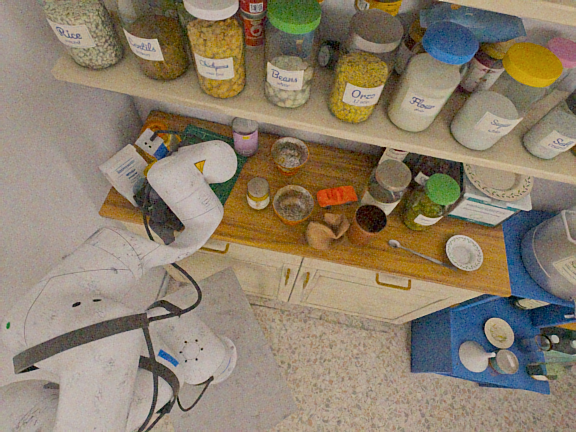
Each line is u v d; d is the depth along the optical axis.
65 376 0.303
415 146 0.620
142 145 0.602
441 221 0.949
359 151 1.039
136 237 0.426
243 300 0.963
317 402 1.471
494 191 0.822
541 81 0.483
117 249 0.404
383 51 0.492
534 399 1.568
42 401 0.347
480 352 1.182
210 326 0.922
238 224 0.881
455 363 1.220
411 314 1.347
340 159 1.012
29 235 0.722
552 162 0.634
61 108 0.740
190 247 0.498
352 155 1.024
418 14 0.646
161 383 0.508
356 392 1.504
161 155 0.631
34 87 0.661
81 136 0.821
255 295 1.550
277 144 0.931
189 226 0.547
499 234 0.948
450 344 1.259
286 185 0.865
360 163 1.013
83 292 0.363
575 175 0.625
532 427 1.515
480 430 1.487
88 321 0.318
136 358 0.362
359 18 0.502
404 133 0.630
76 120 0.794
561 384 1.611
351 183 0.977
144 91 0.615
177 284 1.639
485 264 0.901
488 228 0.954
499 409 1.534
